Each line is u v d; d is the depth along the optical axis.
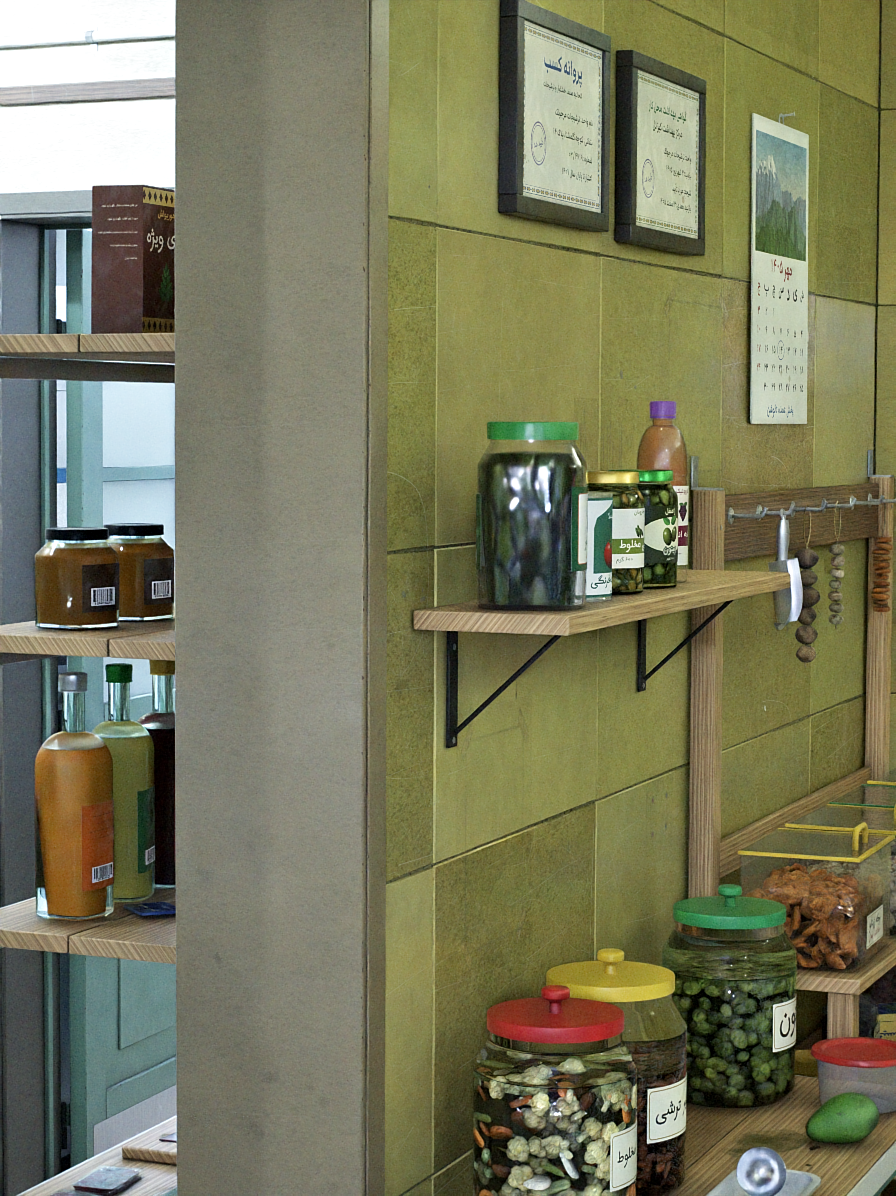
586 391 3.069
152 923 2.829
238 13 2.509
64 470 8.408
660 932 3.395
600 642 3.141
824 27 4.021
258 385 2.524
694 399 3.459
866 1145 3.043
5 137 5.032
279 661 2.533
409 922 2.632
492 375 2.794
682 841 3.471
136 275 2.747
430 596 2.655
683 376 3.412
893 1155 3.041
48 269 5.189
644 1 3.221
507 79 2.779
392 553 2.570
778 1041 3.211
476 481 2.761
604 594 2.745
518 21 2.771
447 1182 2.746
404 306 2.571
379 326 2.503
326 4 2.472
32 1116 5.250
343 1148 2.537
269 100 2.502
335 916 2.526
